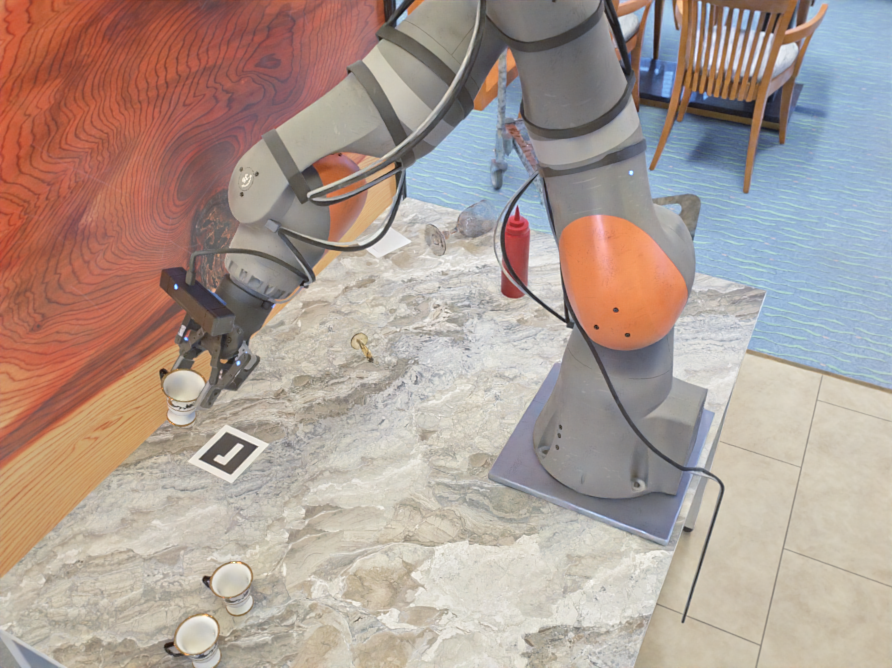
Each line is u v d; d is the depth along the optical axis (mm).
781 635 1982
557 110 979
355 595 1200
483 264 1815
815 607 2037
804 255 3162
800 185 3553
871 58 4561
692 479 1352
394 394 1513
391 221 1041
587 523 1289
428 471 1374
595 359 1155
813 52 4637
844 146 3808
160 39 1214
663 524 1268
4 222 1067
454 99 892
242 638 1151
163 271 1048
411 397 1506
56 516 1297
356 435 1437
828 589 2074
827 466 2375
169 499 1338
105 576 1231
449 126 1000
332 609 1183
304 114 990
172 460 1401
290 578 1223
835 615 2020
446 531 1282
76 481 1315
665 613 2031
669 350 1243
